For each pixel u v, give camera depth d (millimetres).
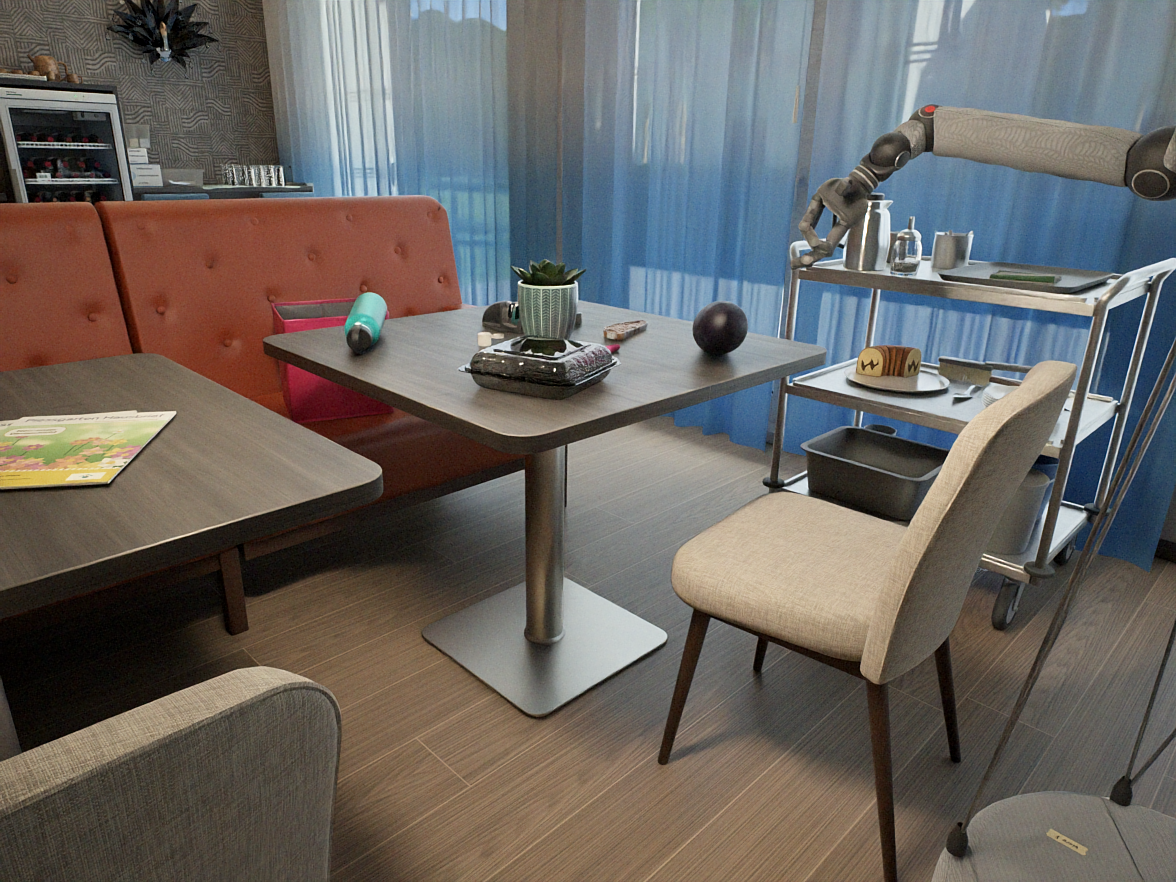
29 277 1968
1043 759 1597
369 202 2620
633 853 1363
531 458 1776
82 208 2061
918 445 2437
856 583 1316
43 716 1666
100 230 2073
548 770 1544
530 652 1894
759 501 1637
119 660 1854
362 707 1711
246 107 5683
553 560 1859
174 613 2047
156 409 1230
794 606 1275
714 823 1427
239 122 5675
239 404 1262
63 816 370
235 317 2311
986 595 2205
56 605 1660
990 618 2093
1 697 1128
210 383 1374
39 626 1647
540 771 1541
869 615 1235
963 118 1504
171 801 419
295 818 532
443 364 1529
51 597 751
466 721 1674
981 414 1044
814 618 1256
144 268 2146
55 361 2010
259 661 1860
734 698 1762
